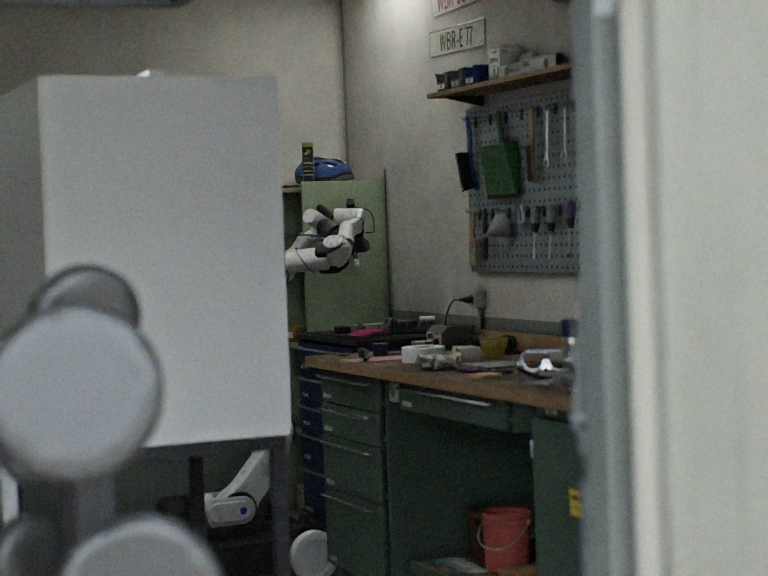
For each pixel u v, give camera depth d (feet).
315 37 25.261
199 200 13.541
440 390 17.519
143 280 13.373
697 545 7.516
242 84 13.665
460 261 21.911
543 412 15.557
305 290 23.651
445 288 22.384
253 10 24.865
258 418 13.763
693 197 7.480
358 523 19.876
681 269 7.461
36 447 7.130
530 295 20.136
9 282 14.750
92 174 13.202
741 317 7.592
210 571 7.725
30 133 13.464
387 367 18.674
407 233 23.475
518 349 20.309
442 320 22.521
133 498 24.253
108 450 7.133
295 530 21.462
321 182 23.707
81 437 7.140
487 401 16.495
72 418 7.153
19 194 14.071
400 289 23.799
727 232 7.555
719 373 7.549
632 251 7.667
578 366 7.945
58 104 13.090
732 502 7.587
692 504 7.502
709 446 7.534
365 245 22.222
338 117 25.429
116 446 7.139
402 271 23.702
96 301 8.006
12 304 14.657
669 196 7.430
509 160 19.971
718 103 7.525
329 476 20.712
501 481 19.672
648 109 7.485
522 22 20.002
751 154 7.600
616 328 7.692
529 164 19.477
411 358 19.108
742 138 7.579
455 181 21.939
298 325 25.108
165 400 13.458
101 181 13.230
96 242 13.223
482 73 20.110
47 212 13.070
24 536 8.105
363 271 23.983
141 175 13.354
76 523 8.808
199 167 13.537
